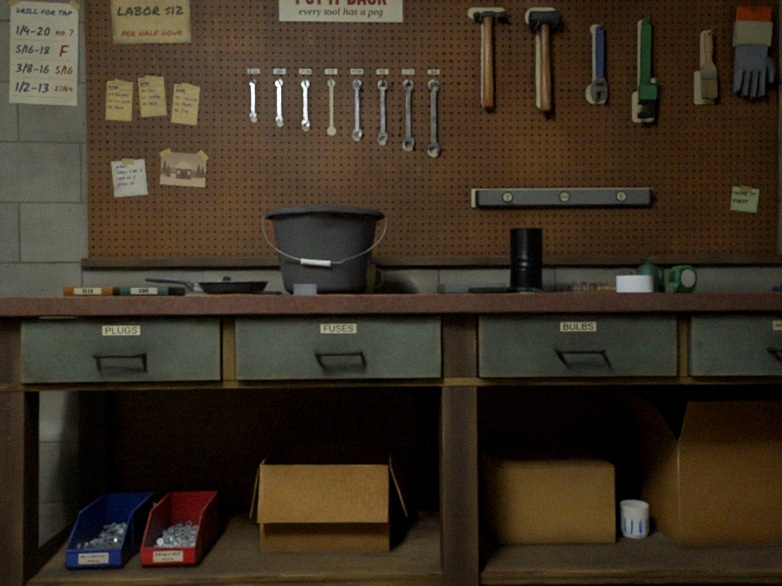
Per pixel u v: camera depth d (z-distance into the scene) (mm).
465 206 2510
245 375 1821
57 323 1808
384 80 2502
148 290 2267
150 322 1815
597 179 2524
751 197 2539
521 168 2516
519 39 2516
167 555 1918
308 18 2495
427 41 2507
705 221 2535
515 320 1841
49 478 2484
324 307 1803
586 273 2539
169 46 2481
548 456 2212
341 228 2019
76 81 2487
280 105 2474
